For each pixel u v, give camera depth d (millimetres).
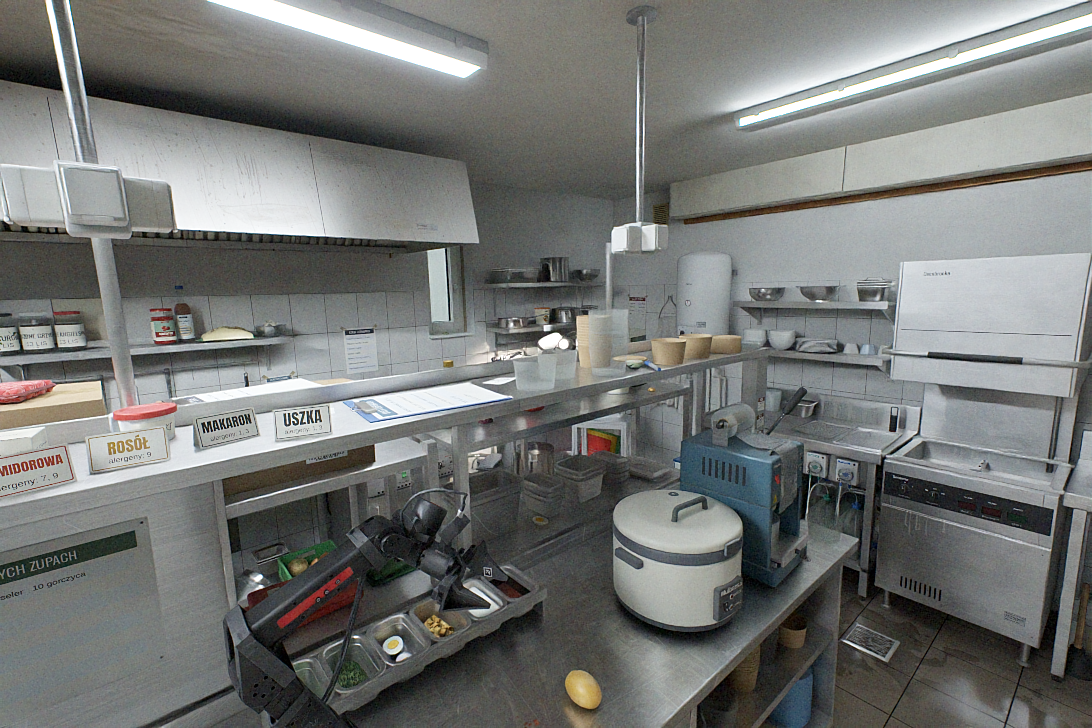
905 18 1586
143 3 1410
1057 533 2346
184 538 995
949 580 2516
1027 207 2654
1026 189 2649
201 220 1928
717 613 1286
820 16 1551
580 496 1958
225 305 2804
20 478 672
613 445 4478
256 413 1068
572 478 1959
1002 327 2232
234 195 2008
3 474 661
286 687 781
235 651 724
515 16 1495
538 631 1337
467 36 1591
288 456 839
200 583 1022
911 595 2649
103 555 918
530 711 1090
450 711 1096
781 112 2221
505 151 2951
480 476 1792
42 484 686
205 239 2655
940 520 2513
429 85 1979
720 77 1976
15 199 700
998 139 2556
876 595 2912
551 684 1161
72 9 1441
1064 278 2077
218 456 797
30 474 679
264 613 759
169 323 2516
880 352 3126
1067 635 2250
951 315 2358
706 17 1531
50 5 719
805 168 3236
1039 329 2148
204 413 1008
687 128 2607
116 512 924
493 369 1455
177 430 956
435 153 2962
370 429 927
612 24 1554
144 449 774
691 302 3722
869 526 2783
